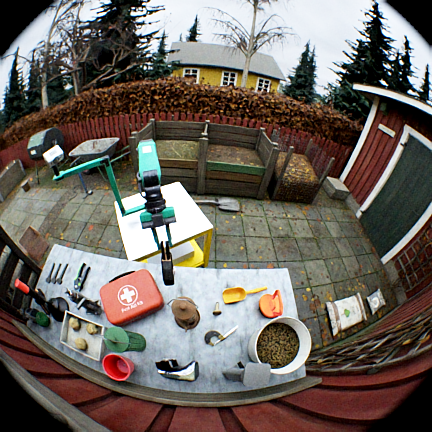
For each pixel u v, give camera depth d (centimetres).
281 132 258.5
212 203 234.4
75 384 13.6
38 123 218.6
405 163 137.2
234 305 63.8
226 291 66.7
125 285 55.5
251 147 274.4
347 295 144.7
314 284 156.9
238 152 255.4
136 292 54.4
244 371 30.2
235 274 74.9
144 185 45.2
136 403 19.3
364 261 182.4
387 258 168.6
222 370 42.7
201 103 275.9
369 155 218.4
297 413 15.2
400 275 134.2
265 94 277.6
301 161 252.4
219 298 65.5
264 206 243.5
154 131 243.2
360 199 249.2
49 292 46.2
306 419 10.8
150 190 44.9
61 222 167.9
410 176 130.0
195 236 107.2
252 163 234.5
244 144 270.5
